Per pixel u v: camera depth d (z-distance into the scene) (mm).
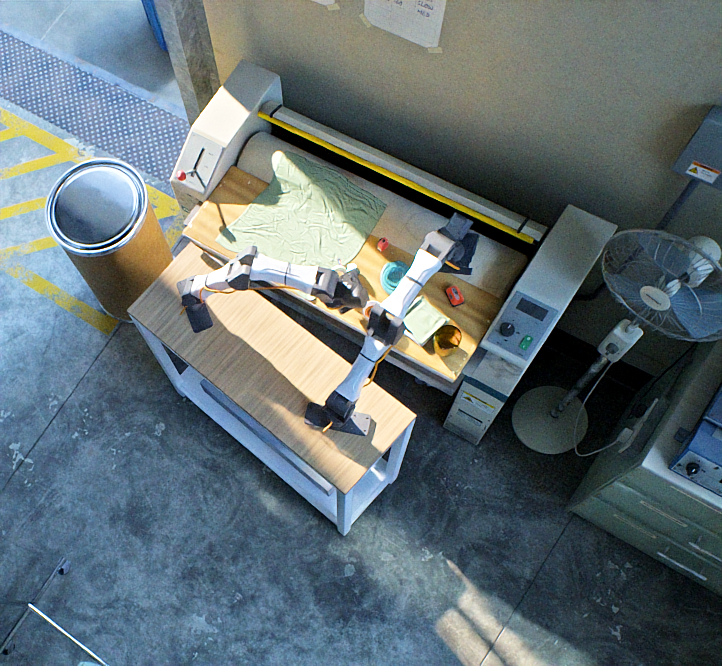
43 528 3363
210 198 2568
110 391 3472
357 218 2429
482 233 2435
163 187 3698
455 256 2081
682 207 2092
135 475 3346
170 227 3634
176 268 2584
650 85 1825
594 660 2826
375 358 2118
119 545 3278
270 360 2436
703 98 1771
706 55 1677
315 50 2439
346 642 3005
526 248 2377
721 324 1838
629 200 2187
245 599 3121
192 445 3333
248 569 3150
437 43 2107
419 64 2219
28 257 3739
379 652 2973
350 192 2432
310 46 2437
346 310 2279
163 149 3752
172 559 3220
